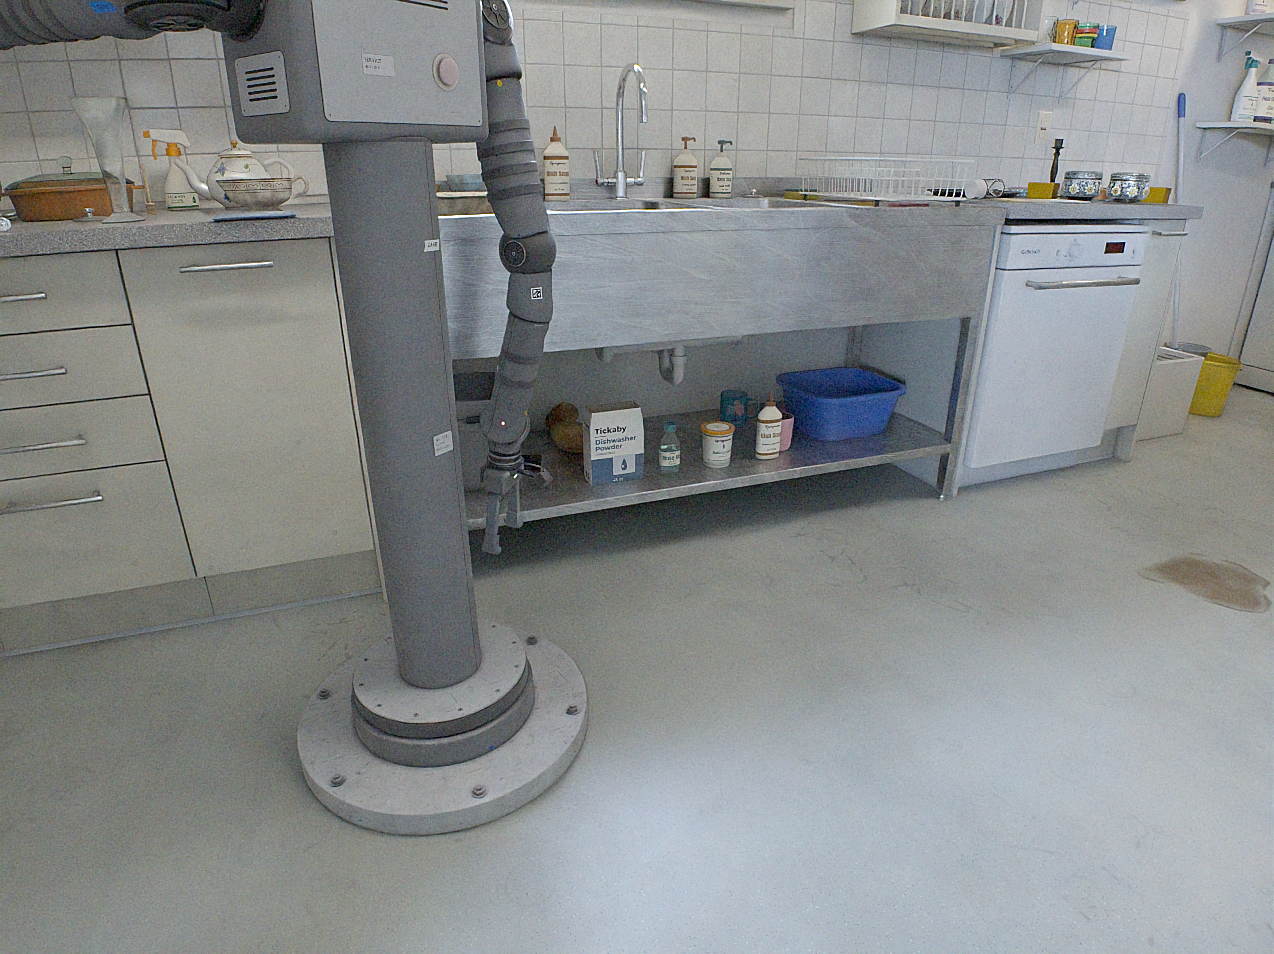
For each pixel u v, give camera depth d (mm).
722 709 1470
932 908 1059
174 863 1119
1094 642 1661
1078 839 1164
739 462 2142
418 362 1095
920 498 2392
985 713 1449
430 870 1123
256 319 1489
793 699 1496
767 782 1292
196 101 1776
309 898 1072
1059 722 1420
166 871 1104
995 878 1103
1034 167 2760
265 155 1875
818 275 1883
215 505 1589
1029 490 2449
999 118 2626
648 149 2227
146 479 1519
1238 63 2960
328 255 1495
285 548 1680
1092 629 1709
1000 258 2112
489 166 1204
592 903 1074
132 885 1078
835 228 1852
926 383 2440
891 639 1683
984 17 2233
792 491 2443
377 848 1159
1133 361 2491
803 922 1044
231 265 1400
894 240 1927
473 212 1601
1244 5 2861
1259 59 2770
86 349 1395
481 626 1487
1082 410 2438
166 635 1683
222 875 1103
